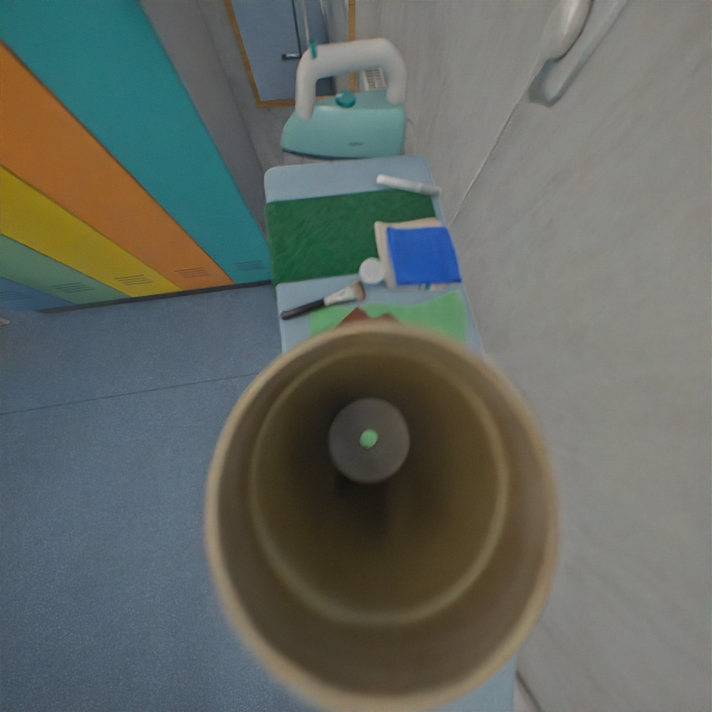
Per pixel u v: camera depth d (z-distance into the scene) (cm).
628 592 27.6
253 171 96.0
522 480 16.2
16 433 112.7
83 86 48.0
